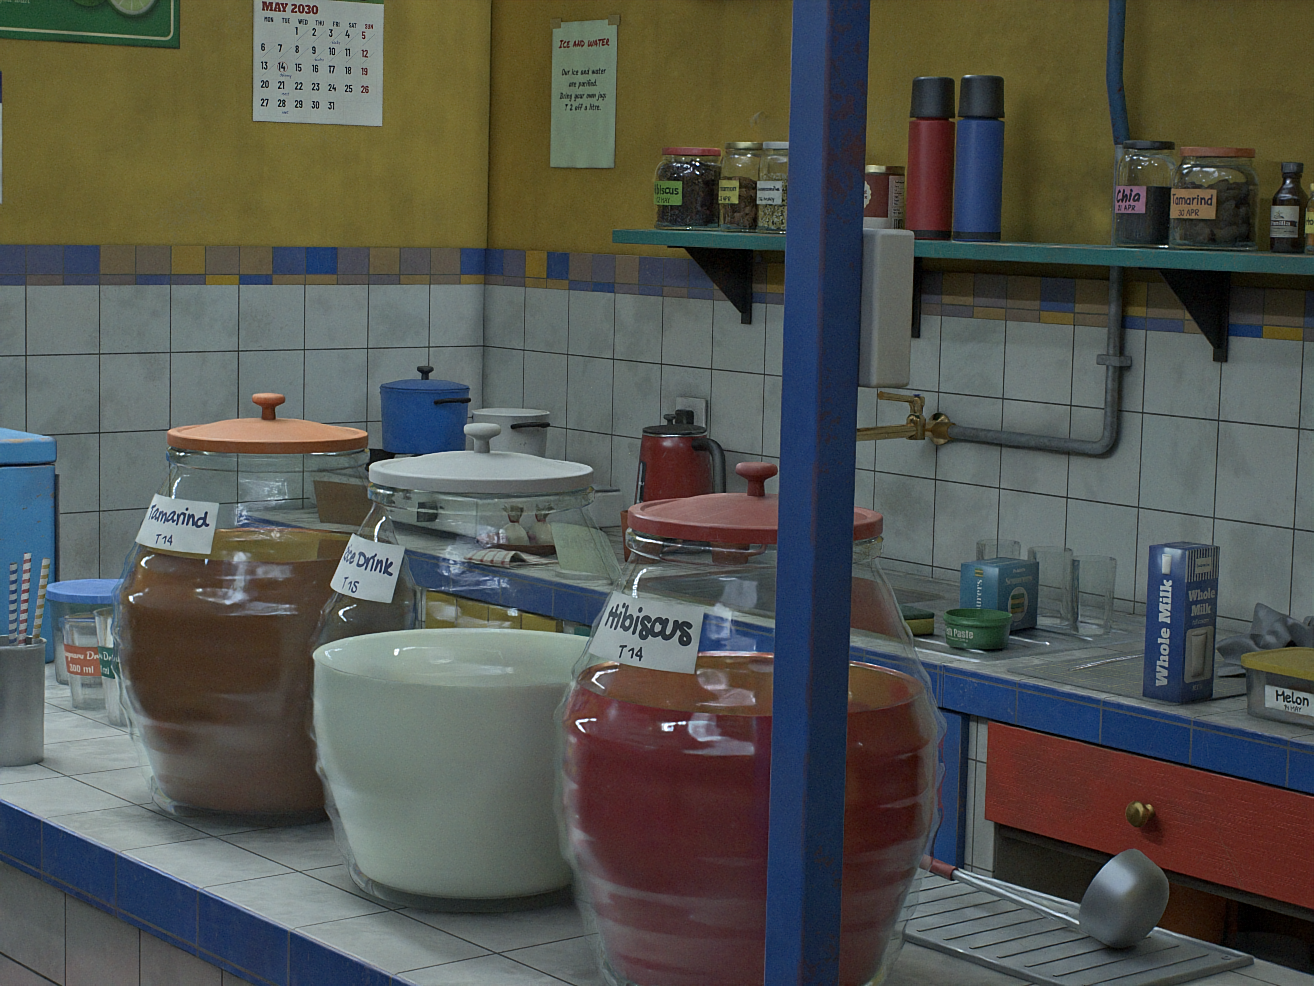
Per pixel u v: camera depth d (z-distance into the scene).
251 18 5.042
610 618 1.900
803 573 1.635
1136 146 3.862
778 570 1.653
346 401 5.260
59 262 4.832
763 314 4.761
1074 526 4.195
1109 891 2.060
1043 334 4.227
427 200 5.341
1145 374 4.064
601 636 1.901
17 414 4.811
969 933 2.120
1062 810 3.459
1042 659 3.673
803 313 1.623
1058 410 4.210
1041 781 3.486
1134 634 3.895
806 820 1.647
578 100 5.177
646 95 5.013
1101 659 3.666
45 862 2.447
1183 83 3.992
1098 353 4.137
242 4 5.026
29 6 4.748
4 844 2.517
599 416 5.160
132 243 4.929
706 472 4.710
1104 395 4.132
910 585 4.342
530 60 5.300
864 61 1.613
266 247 5.107
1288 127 3.843
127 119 4.897
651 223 5.021
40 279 4.812
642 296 5.035
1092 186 4.145
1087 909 2.071
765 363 4.764
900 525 4.509
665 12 4.956
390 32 5.244
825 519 1.631
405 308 5.327
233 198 5.056
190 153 4.988
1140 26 4.052
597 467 5.173
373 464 2.210
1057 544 4.226
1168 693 3.360
